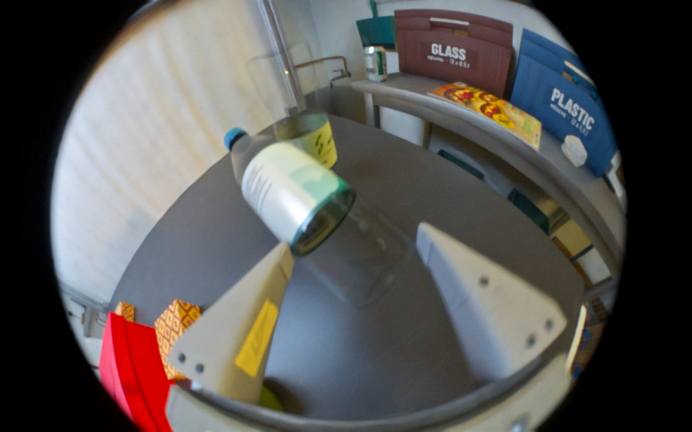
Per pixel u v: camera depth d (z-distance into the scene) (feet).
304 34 2.551
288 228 0.335
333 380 0.441
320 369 0.473
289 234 0.339
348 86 3.660
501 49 0.492
